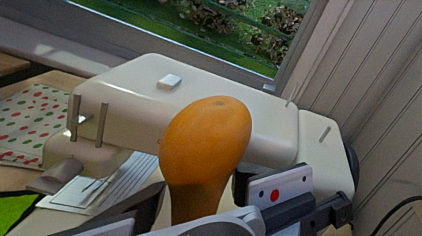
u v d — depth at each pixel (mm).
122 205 93
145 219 97
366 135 574
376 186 460
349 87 573
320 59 504
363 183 504
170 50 504
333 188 199
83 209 206
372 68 554
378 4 486
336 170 216
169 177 103
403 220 367
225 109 129
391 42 528
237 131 123
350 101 593
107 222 66
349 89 576
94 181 222
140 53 499
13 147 260
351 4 456
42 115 309
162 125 169
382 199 430
